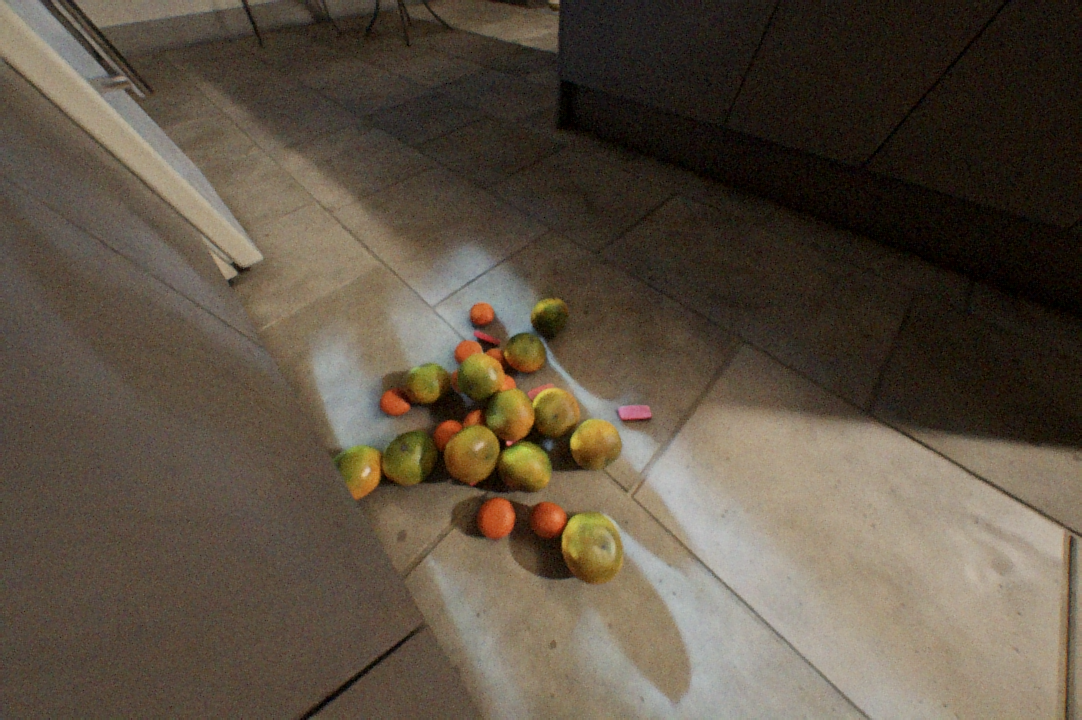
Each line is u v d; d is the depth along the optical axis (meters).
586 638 0.358
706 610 0.370
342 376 0.562
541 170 0.972
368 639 0.183
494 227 0.808
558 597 0.379
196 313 0.308
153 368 0.196
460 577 0.392
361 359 0.582
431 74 1.529
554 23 2.101
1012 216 0.589
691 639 0.356
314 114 1.267
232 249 0.634
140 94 0.471
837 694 0.331
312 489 0.252
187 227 0.520
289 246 0.779
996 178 0.541
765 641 0.354
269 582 0.154
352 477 0.400
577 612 0.371
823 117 0.644
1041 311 0.618
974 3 0.463
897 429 0.491
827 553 0.399
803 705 0.325
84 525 0.108
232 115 1.277
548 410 0.445
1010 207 0.549
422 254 0.752
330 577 0.195
